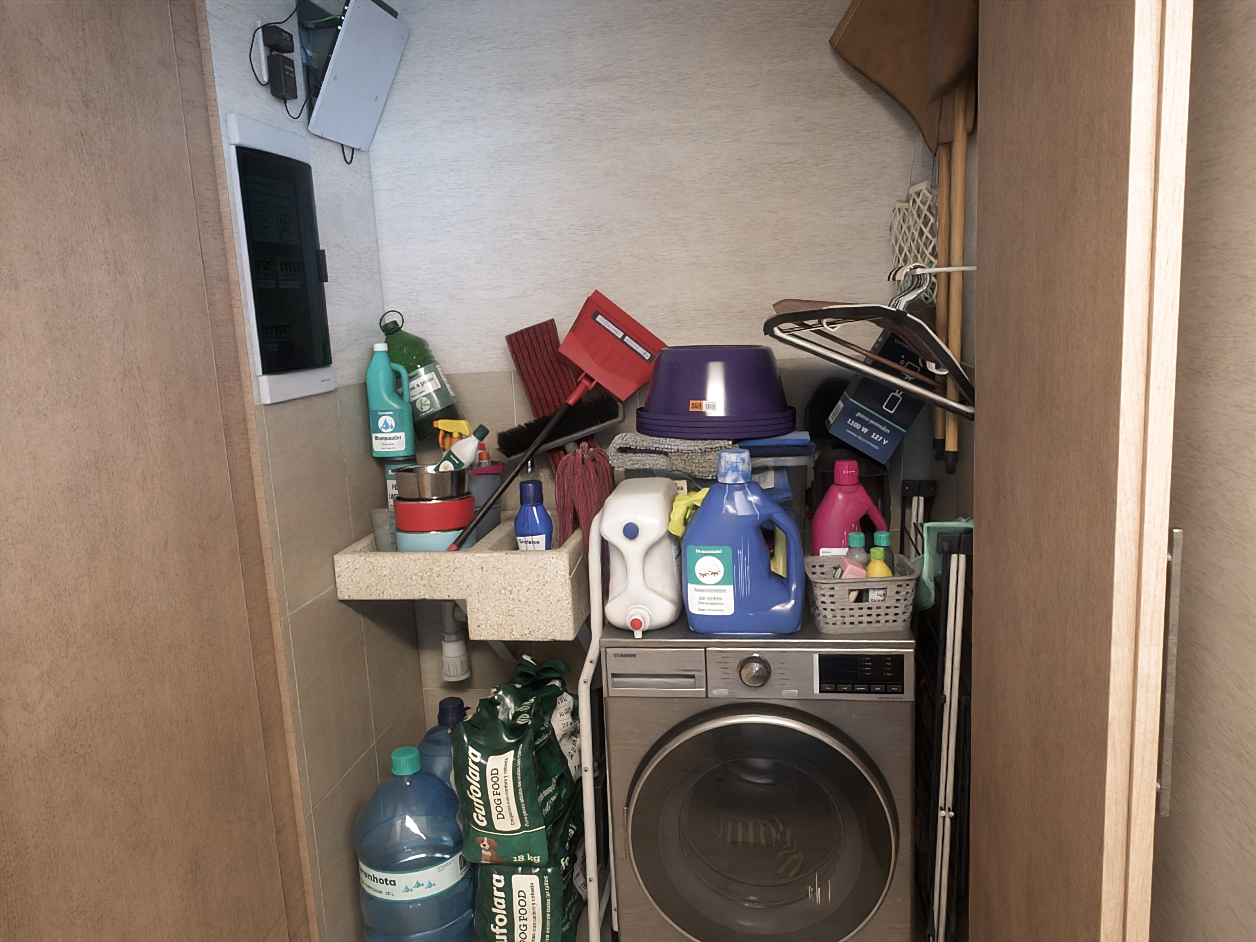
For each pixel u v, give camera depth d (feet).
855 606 5.885
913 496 7.487
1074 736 3.293
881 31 6.818
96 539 4.521
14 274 4.051
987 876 4.941
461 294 8.133
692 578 5.978
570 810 7.339
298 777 6.564
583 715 6.577
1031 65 3.680
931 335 5.624
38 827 4.071
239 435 6.063
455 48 7.769
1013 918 4.337
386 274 8.205
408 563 7.033
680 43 7.489
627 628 6.163
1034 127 3.655
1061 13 3.260
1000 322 4.336
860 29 6.910
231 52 6.023
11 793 3.925
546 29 7.630
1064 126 3.253
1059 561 3.436
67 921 4.227
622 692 6.126
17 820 3.953
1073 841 3.334
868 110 7.360
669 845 6.183
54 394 4.270
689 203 7.698
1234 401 3.174
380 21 7.193
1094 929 3.111
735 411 6.624
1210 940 3.460
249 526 6.151
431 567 7.010
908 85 6.790
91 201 4.577
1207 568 3.408
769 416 6.662
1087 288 3.037
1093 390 2.999
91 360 4.534
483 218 7.985
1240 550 3.159
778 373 6.953
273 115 6.510
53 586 4.218
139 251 4.949
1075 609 3.248
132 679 4.757
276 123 6.547
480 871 6.664
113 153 4.762
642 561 6.004
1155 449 2.723
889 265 7.541
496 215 7.963
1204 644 3.448
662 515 6.010
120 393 4.746
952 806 6.504
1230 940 3.301
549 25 7.620
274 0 6.561
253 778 5.935
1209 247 3.330
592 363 7.513
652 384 6.989
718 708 6.069
